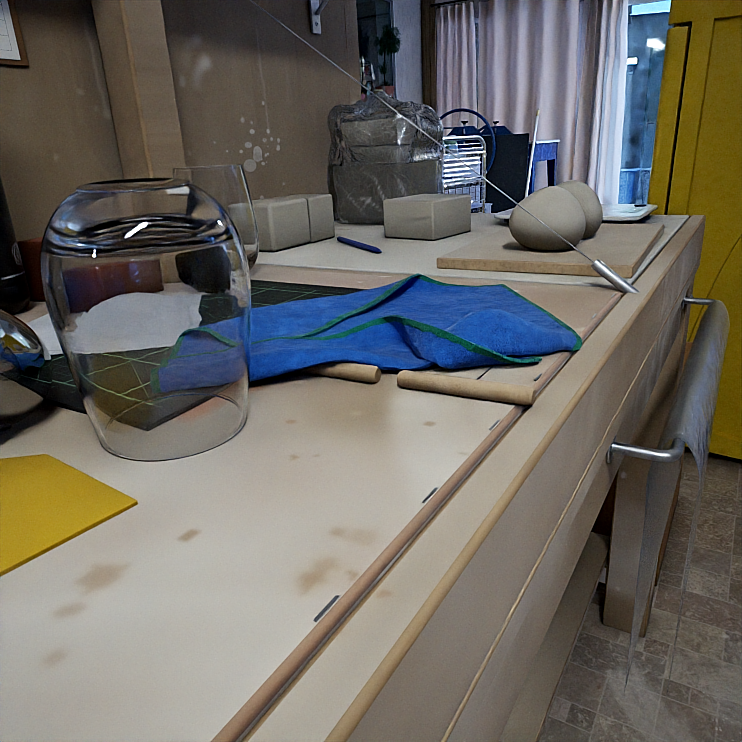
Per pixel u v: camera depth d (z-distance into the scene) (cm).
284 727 14.8
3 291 54.1
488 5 581.5
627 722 102.3
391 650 17.0
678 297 75.7
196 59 86.8
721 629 120.2
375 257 75.4
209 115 90.2
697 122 156.0
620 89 540.4
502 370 36.4
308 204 87.5
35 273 59.7
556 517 31.9
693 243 83.7
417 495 23.9
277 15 99.4
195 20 85.7
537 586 30.2
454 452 27.1
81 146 74.0
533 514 27.5
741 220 158.3
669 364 100.2
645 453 50.0
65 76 71.2
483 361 36.1
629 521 112.8
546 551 30.9
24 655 17.2
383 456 27.1
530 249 68.1
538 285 57.6
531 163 505.6
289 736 14.6
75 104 72.6
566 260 61.1
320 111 112.2
